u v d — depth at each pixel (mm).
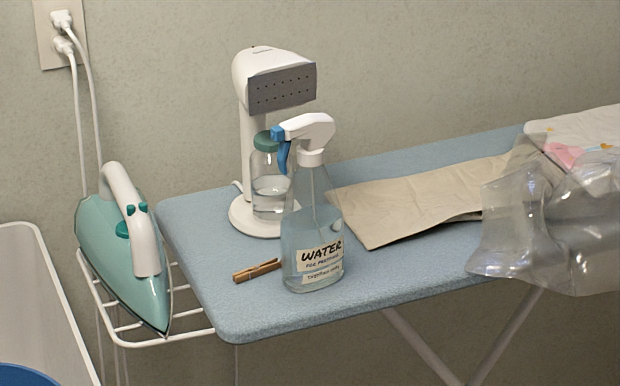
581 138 1945
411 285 1661
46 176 1839
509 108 2111
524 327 2376
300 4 1865
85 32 1751
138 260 1595
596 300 2418
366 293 1643
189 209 1835
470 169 1898
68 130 1818
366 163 1946
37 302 1886
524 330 2380
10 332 1907
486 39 2025
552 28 2066
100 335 1912
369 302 1640
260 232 1756
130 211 1593
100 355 1931
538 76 2102
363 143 2030
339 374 2250
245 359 2150
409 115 2038
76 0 1723
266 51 1667
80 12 1733
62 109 1798
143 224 1590
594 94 2169
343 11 1899
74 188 1866
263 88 1622
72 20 1703
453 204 1816
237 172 1964
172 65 1832
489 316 2326
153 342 1590
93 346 2015
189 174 1932
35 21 1715
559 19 2063
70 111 1805
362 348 2241
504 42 2042
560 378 2486
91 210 1734
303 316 1610
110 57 1789
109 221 1699
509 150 1976
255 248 1741
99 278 1703
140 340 2046
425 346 1914
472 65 2039
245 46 1864
